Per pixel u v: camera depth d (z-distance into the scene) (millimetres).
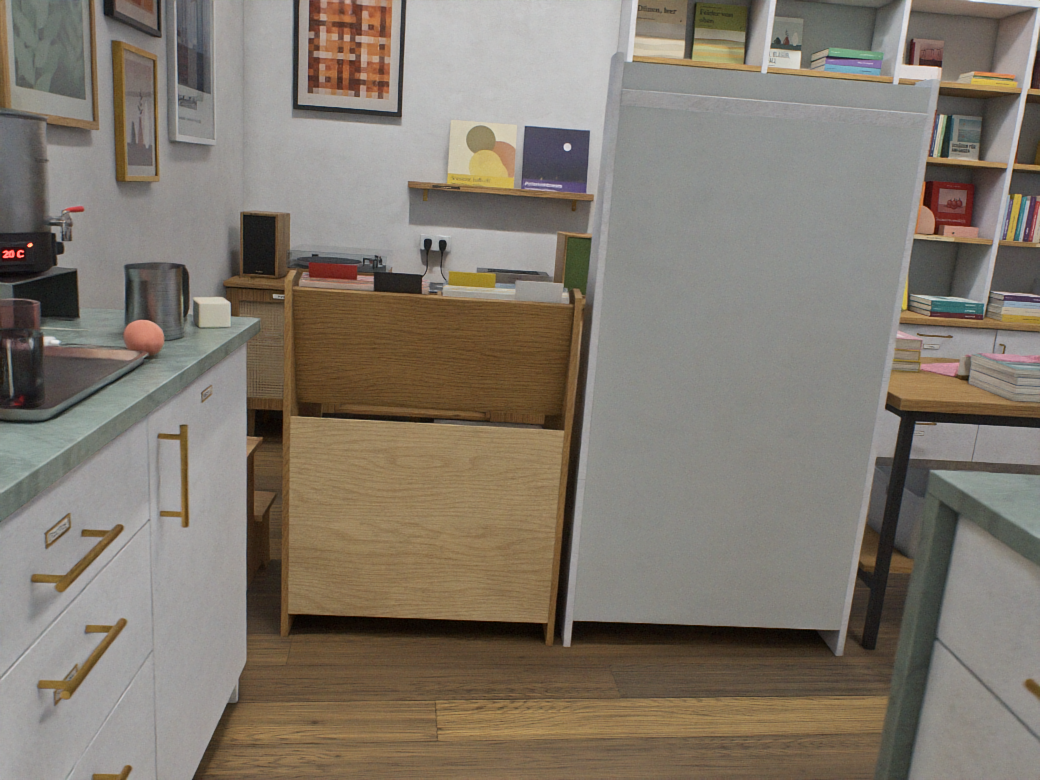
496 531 2336
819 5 4098
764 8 3882
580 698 2186
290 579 2332
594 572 2380
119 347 1453
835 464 2349
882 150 2165
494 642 2422
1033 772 945
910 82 3925
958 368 2630
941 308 4072
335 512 2297
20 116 1461
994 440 4191
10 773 945
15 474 880
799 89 2120
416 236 4245
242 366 1863
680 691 2249
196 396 1545
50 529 1004
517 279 3911
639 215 2167
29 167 1494
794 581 2422
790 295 2236
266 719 2013
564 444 2291
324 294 2174
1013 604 994
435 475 2290
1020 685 974
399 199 4201
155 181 2887
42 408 1048
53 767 1051
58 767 1064
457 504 2312
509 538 2343
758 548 2392
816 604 2442
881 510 2814
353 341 2235
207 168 3550
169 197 3117
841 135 2151
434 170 4179
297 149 4121
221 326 1731
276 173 4140
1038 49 4203
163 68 2985
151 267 1619
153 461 1342
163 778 1479
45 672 1015
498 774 1884
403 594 2362
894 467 2422
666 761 1968
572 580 2381
